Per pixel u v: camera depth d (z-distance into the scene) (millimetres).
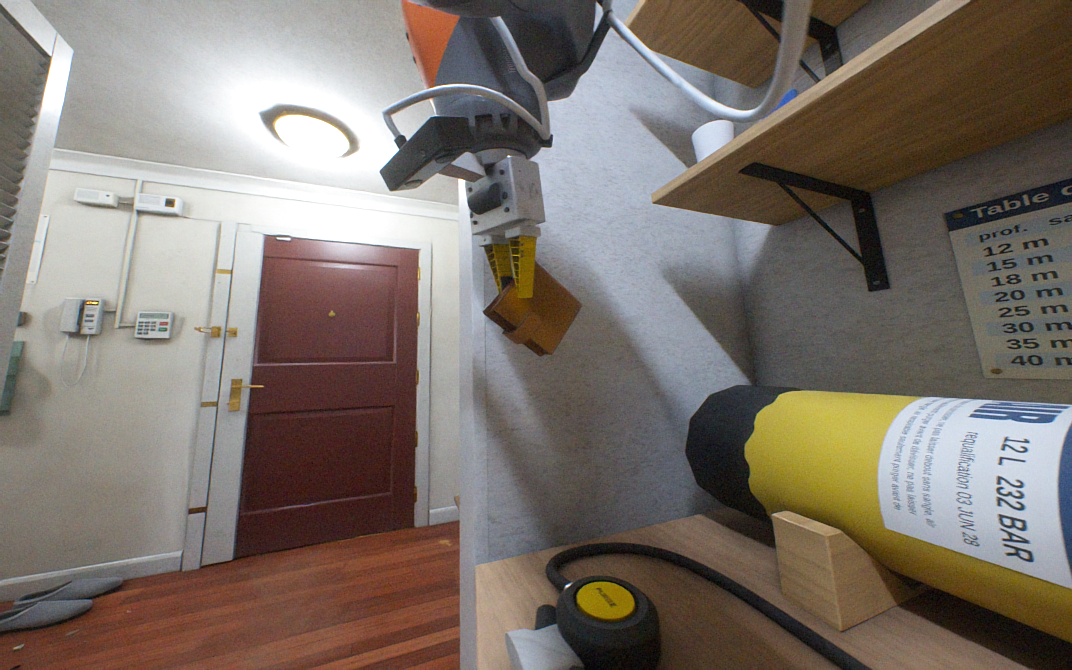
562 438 494
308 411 1828
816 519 319
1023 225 375
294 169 1778
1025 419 245
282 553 1662
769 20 529
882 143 384
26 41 663
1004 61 280
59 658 1076
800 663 243
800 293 581
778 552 314
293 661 1047
